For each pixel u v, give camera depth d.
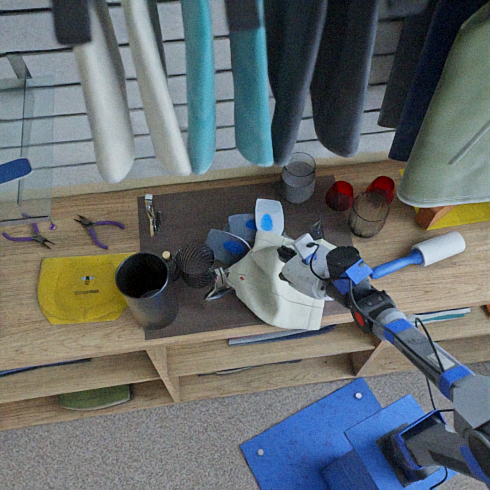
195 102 0.525
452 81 0.723
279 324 1.113
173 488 1.650
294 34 0.492
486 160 0.877
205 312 1.139
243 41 0.482
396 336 0.780
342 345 1.448
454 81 0.722
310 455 1.685
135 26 0.432
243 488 1.651
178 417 1.751
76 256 1.202
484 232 1.241
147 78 0.484
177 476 1.666
